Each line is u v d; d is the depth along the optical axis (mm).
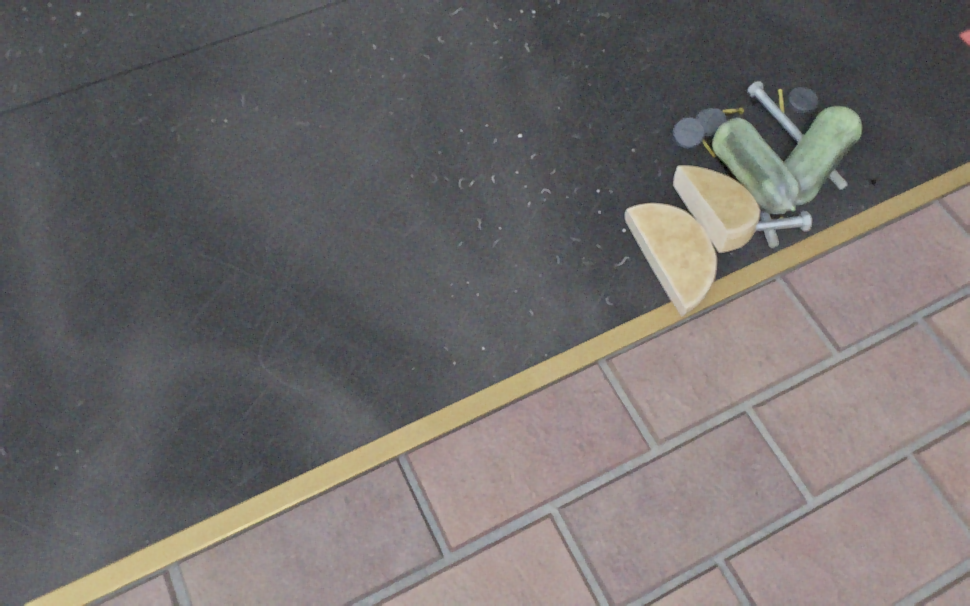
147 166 973
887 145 1020
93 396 839
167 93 1026
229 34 1074
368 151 993
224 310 889
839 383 870
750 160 920
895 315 910
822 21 1117
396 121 1016
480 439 831
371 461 816
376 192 966
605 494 808
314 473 809
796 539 793
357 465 813
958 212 977
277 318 886
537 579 769
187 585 758
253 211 948
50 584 754
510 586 765
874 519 804
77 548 770
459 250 932
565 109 1032
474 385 857
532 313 898
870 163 1007
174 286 900
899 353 888
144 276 905
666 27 1103
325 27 1085
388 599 759
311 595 756
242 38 1072
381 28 1087
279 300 896
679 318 900
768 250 944
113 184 960
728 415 856
